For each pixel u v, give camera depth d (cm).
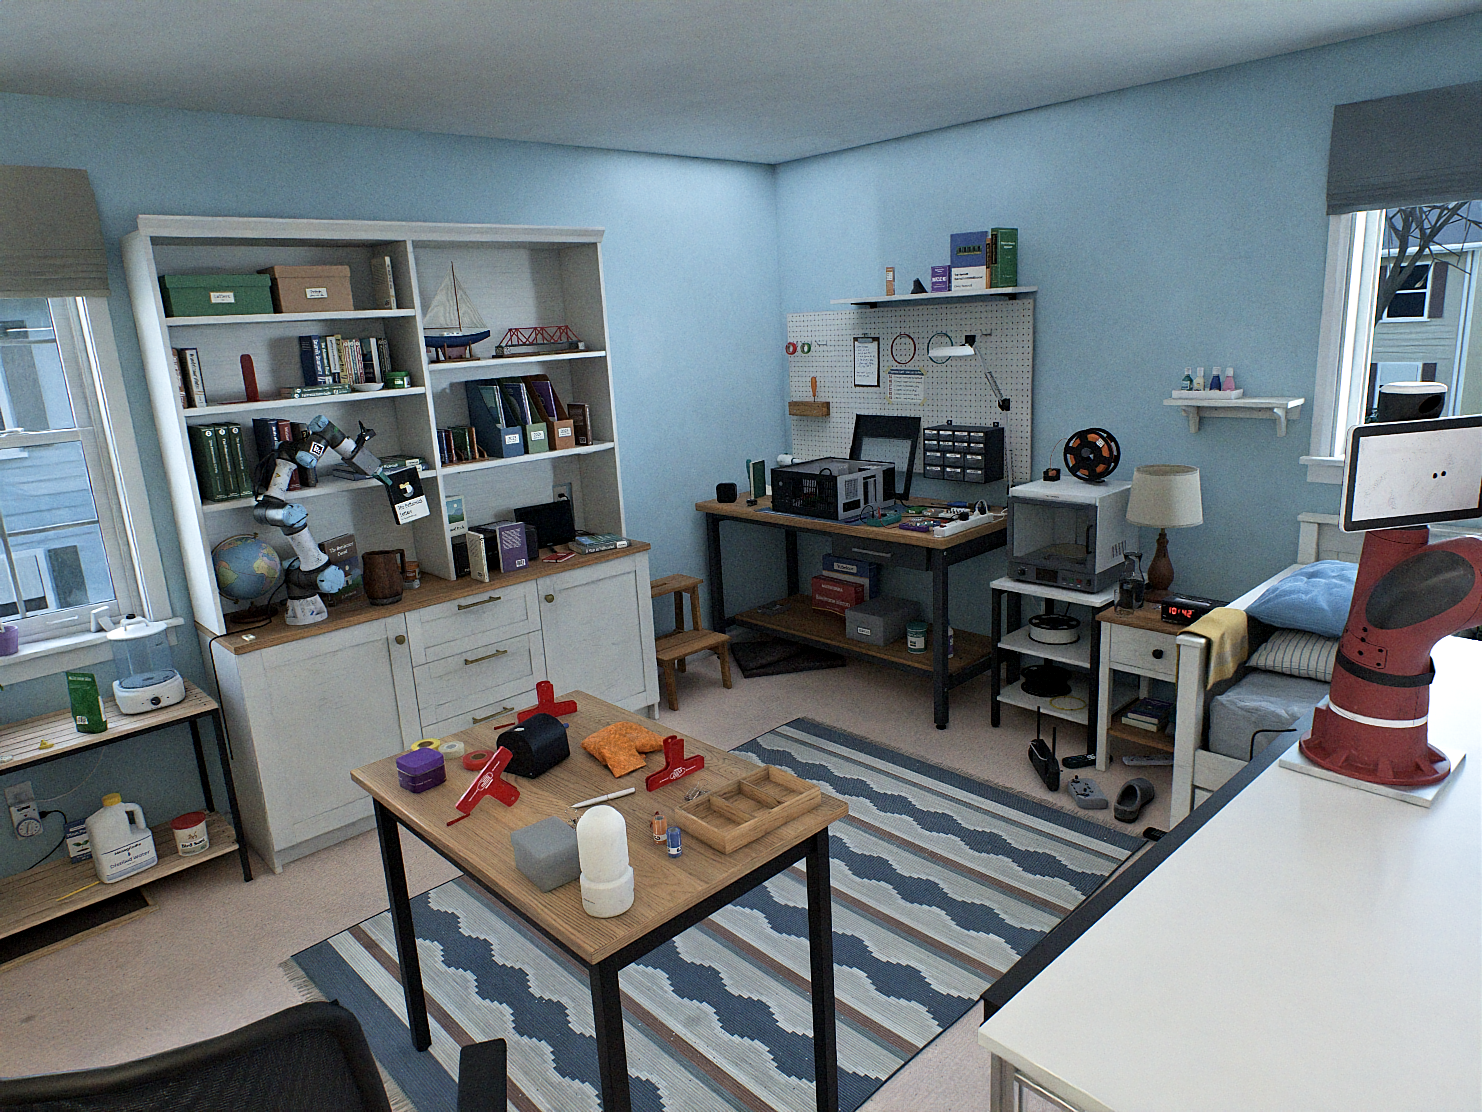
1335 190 307.8
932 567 380.1
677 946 265.7
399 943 224.4
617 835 154.6
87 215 286.3
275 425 311.6
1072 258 379.8
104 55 245.1
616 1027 158.1
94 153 289.6
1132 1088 96.3
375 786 207.3
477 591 347.6
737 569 503.1
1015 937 261.4
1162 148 347.1
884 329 450.1
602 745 208.8
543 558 383.9
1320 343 322.0
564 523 406.7
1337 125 303.5
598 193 413.5
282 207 327.7
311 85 284.9
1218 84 329.7
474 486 389.0
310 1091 97.5
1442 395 140.4
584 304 395.4
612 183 417.7
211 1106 92.5
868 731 396.0
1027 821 319.4
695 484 474.7
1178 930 119.8
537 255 394.4
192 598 320.8
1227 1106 93.6
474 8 225.6
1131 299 366.3
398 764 204.4
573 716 238.6
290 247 328.8
